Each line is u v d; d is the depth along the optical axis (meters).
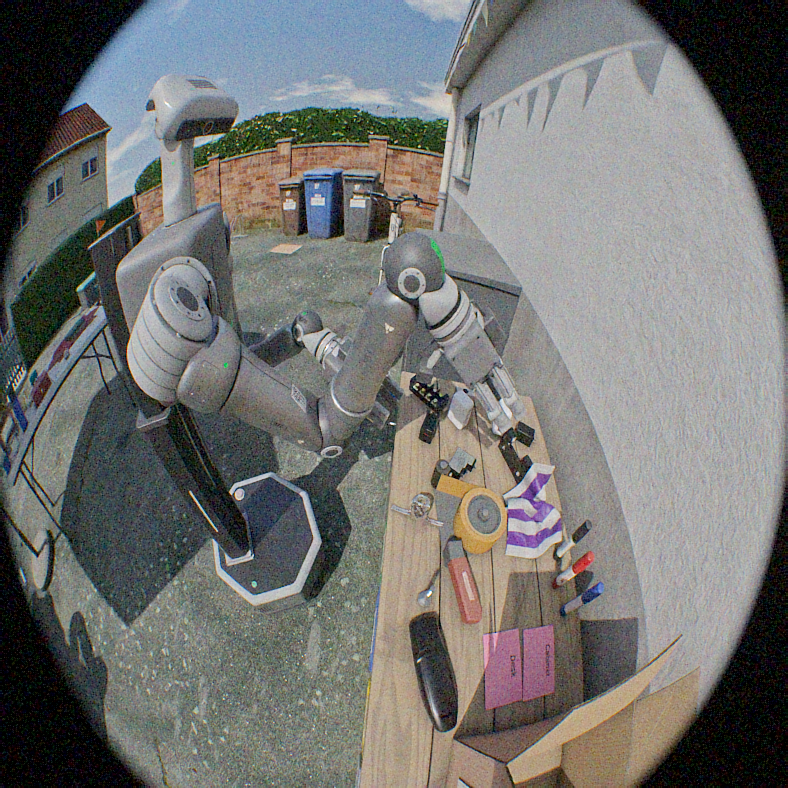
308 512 1.037
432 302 0.289
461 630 0.369
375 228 4.431
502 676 0.305
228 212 4.514
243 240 4.180
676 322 0.244
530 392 0.854
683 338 0.228
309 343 0.549
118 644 0.442
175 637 0.674
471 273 0.779
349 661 0.858
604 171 0.393
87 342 0.839
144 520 0.984
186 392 0.250
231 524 0.737
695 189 0.124
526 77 0.700
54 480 0.686
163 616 0.711
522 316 0.961
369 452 1.597
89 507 0.813
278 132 3.939
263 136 3.915
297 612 0.963
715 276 0.130
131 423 1.364
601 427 0.466
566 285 0.645
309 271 3.223
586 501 0.478
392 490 0.545
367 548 1.223
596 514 0.432
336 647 0.892
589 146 0.428
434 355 0.374
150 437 0.418
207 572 0.958
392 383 0.561
